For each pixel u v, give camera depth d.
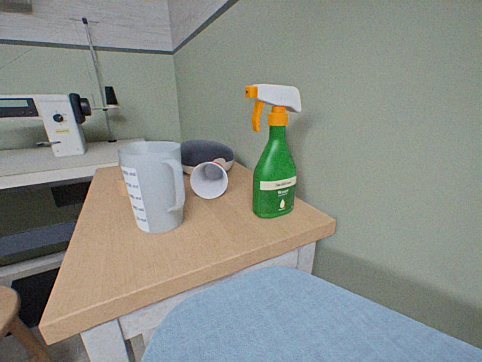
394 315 0.115
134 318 0.291
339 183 0.395
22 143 1.178
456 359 0.097
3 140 1.142
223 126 0.829
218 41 0.741
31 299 1.054
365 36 0.311
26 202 1.269
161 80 1.370
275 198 0.376
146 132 1.429
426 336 0.106
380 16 0.290
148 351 0.101
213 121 0.915
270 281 0.137
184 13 1.014
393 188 0.312
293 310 0.119
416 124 0.274
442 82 0.246
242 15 0.583
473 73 0.224
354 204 0.374
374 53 0.304
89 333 0.265
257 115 0.330
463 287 0.262
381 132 0.313
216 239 0.339
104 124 1.312
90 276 0.273
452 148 0.248
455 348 0.101
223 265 0.299
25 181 0.773
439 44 0.243
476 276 0.249
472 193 0.240
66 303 0.239
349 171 0.372
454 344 0.102
